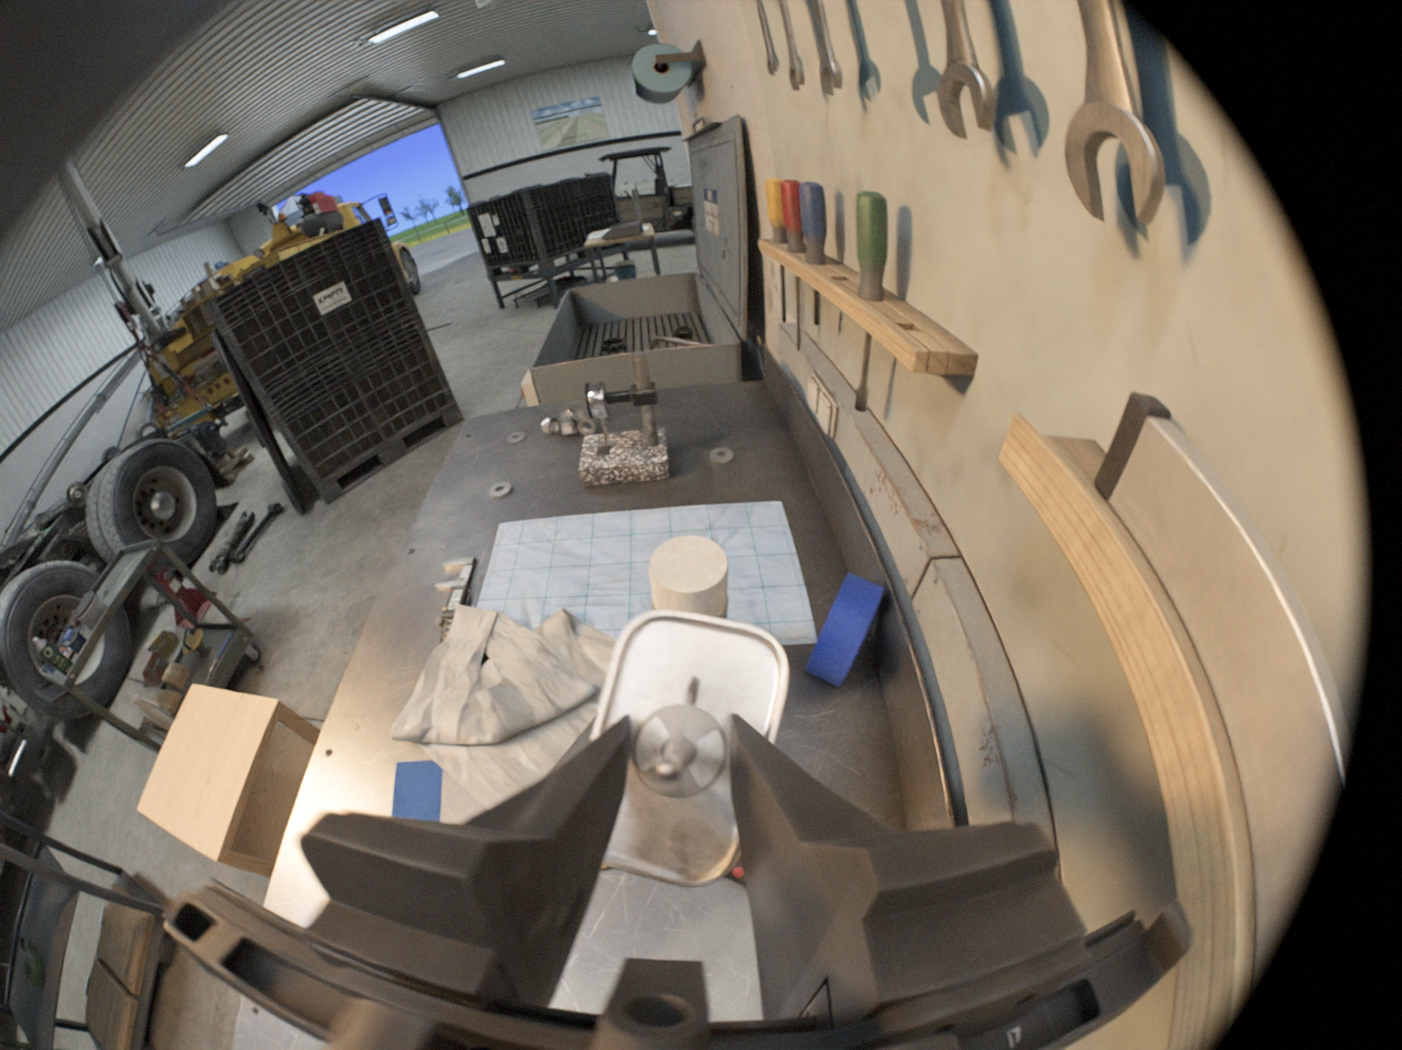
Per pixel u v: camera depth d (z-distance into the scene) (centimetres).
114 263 280.0
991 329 19.4
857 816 5.8
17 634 150.8
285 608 226.0
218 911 5.5
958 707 27.1
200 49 191.4
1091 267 8.5
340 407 264.8
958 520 29.1
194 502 298.3
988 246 16.2
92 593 122.4
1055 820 15.4
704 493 70.9
